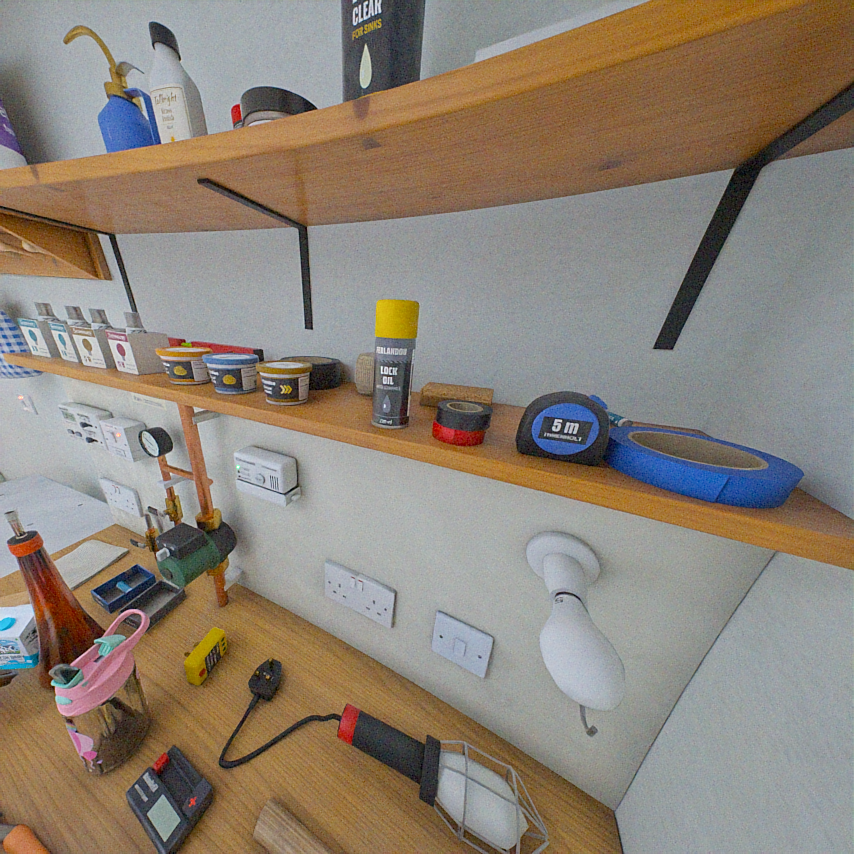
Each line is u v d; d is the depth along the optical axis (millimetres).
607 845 432
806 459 279
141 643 628
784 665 266
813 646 249
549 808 453
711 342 385
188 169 372
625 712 400
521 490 362
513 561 398
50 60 691
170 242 717
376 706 538
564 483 273
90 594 728
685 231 366
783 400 313
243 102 355
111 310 901
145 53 592
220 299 709
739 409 361
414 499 436
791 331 325
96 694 419
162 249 735
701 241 362
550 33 243
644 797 403
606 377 436
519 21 374
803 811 242
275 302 644
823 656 242
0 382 1403
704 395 402
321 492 519
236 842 416
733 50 199
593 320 422
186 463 677
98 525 1043
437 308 503
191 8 531
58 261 891
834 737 230
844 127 280
